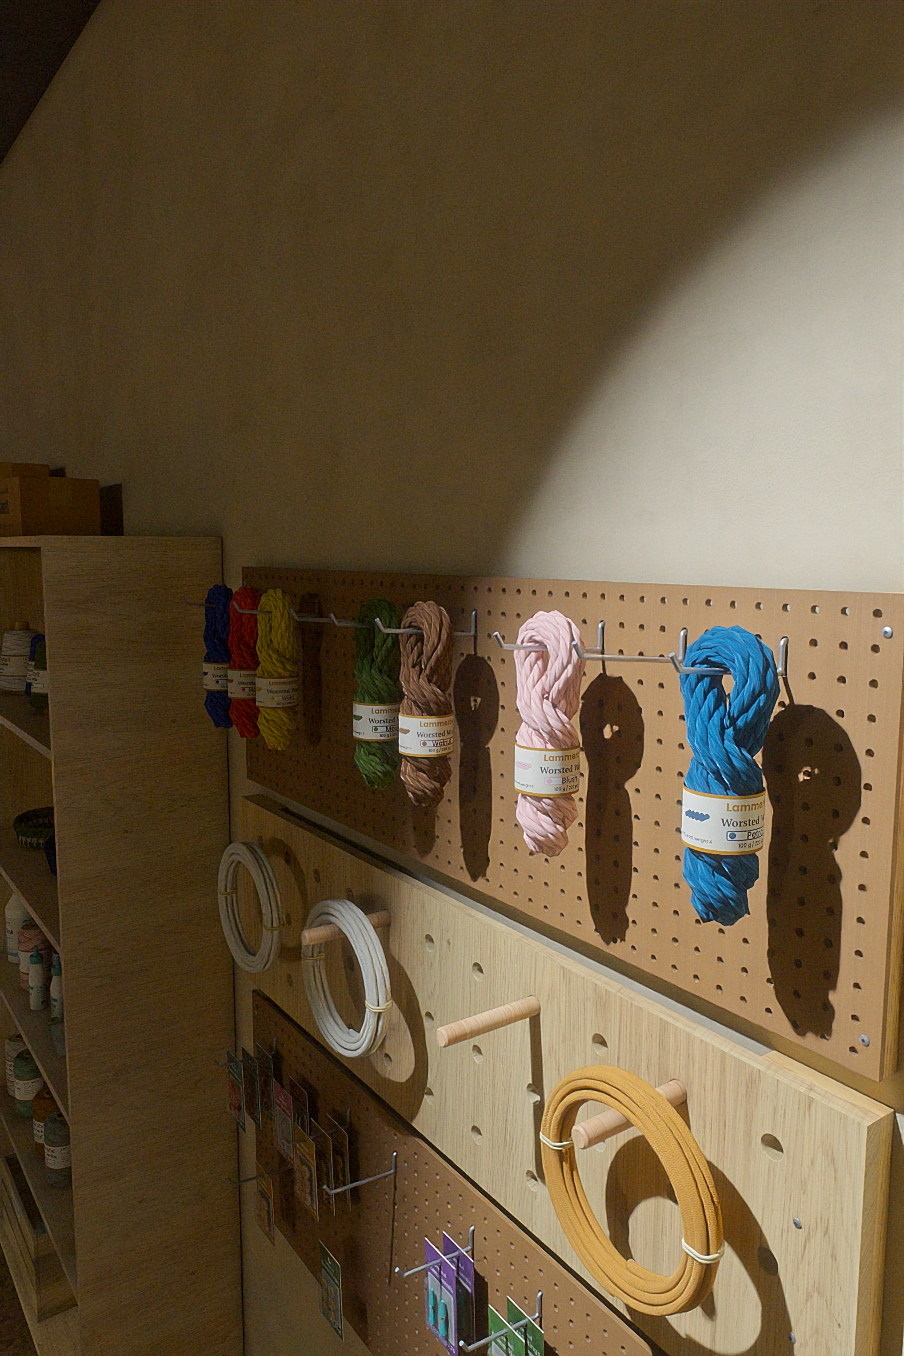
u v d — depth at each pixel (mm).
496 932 1070
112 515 2266
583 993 958
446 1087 1176
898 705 680
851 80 704
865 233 703
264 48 1465
